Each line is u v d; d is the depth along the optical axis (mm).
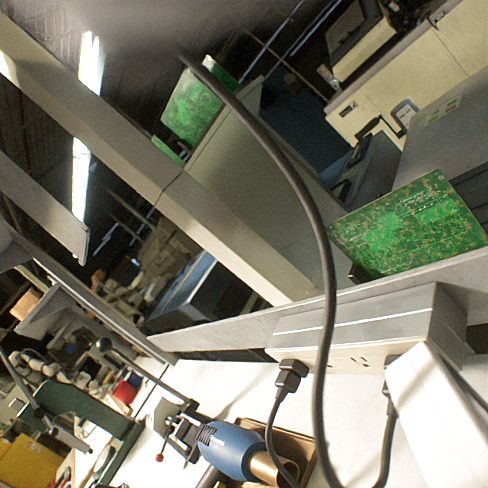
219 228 475
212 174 858
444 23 1538
